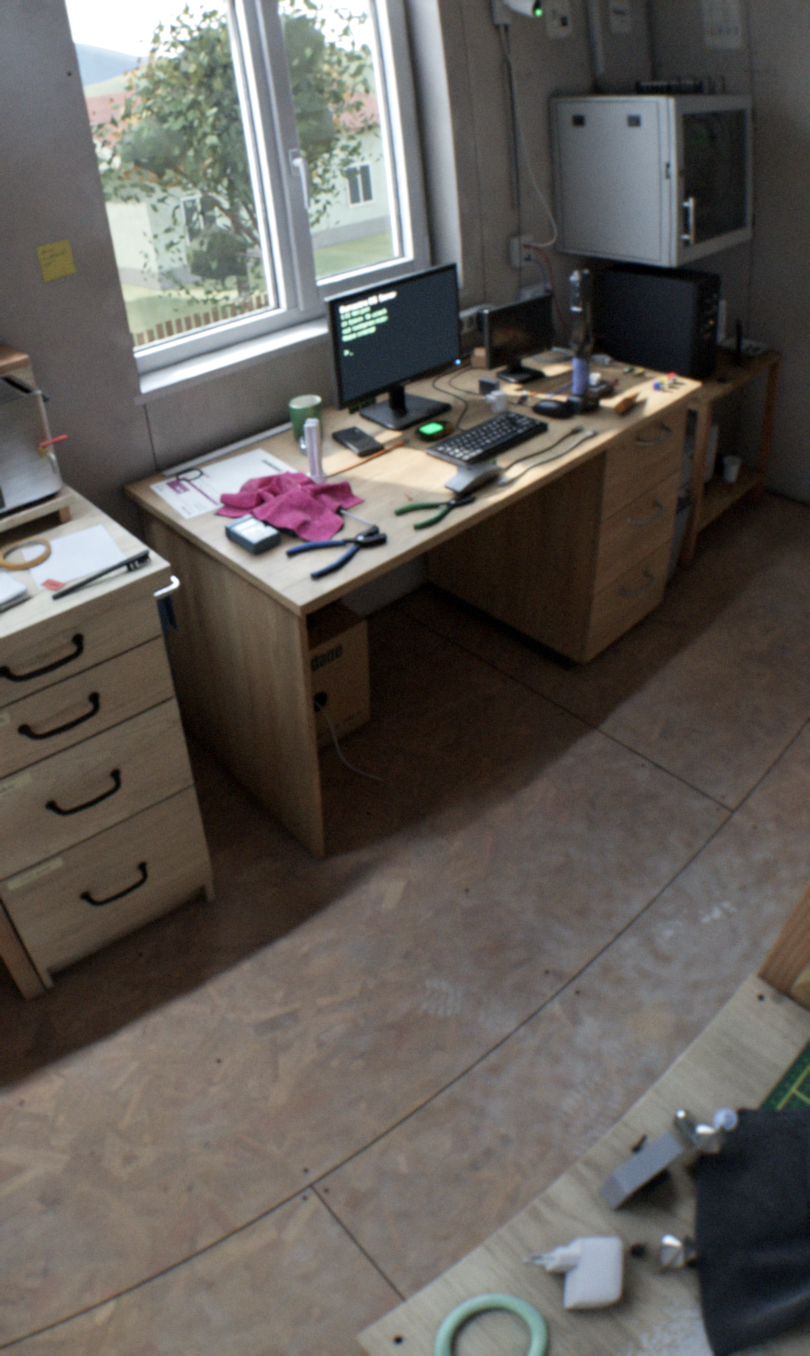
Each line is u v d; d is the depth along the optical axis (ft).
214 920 5.339
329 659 6.348
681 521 7.283
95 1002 4.872
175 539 5.920
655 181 6.624
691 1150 1.297
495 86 6.938
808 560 7.306
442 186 7.216
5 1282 3.184
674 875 4.705
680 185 6.478
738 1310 0.890
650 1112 1.472
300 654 4.789
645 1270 1.113
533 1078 3.765
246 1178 3.622
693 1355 0.863
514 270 7.776
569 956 4.425
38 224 5.395
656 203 6.708
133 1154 3.858
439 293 6.376
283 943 5.058
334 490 5.432
